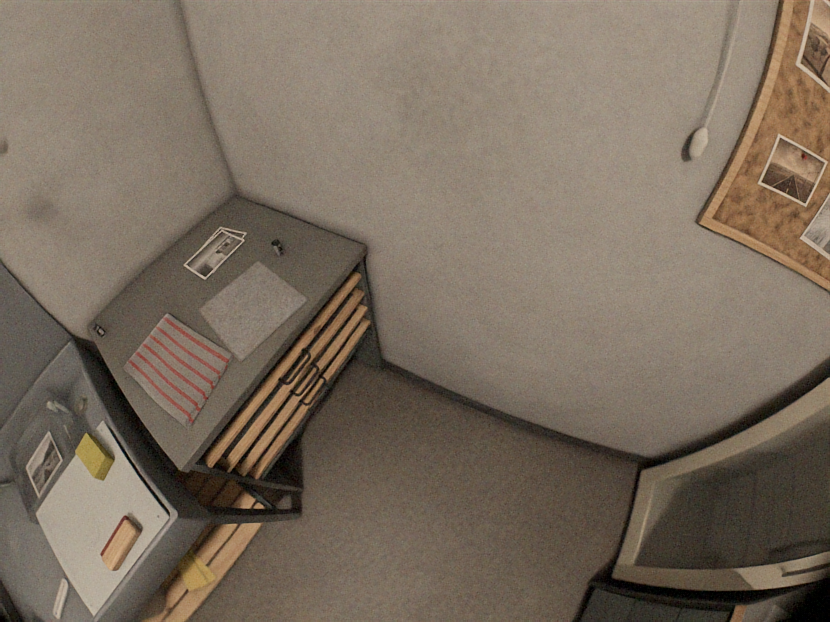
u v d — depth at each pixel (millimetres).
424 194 666
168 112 737
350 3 453
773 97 192
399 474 1107
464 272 762
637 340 602
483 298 789
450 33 420
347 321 1025
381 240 845
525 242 611
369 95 569
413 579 757
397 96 543
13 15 204
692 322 486
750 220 305
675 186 376
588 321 651
